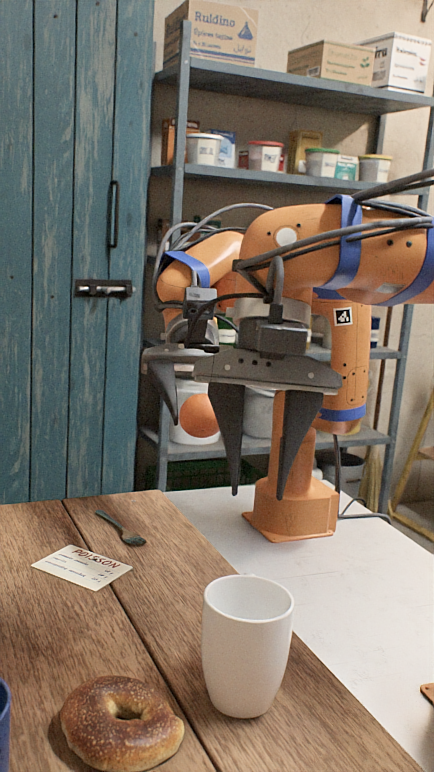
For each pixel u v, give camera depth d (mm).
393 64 2601
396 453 3467
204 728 637
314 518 1276
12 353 2263
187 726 638
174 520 1067
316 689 701
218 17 2314
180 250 1050
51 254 2258
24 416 2331
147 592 858
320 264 638
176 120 2307
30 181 2174
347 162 2870
